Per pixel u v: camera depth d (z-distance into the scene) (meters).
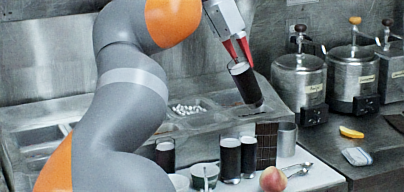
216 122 2.160
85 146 1.021
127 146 1.108
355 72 2.317
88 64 2.112
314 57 2.326
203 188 1.863
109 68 1.139
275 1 2.412
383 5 2.644
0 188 1.868
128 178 0.966
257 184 1.903
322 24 2.541
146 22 1.214
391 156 2.060
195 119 2.125
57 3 2.059
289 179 1.928
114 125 1.062
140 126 1.099
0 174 2.004
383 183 1.990
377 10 2.639
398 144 2.117
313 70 2.236
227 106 2.312
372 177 1.943
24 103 2.072
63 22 1.962
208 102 2.255
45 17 1.910
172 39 1.234
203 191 1.825
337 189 1.919
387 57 2.437
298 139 2.200
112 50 1.180
